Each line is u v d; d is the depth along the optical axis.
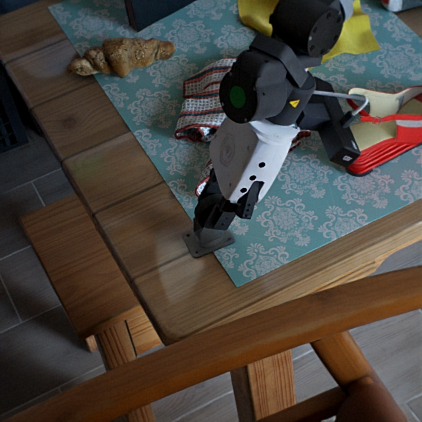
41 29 1.576
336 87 1.409
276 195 1.286
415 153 1.307
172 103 1.426
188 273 1.220
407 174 1.285
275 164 1.103
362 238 1.225
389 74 1.414
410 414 1.898
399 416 0.986
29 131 2.546
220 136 1.161
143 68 1.485
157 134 1.387
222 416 1.940
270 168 1.105
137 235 1.270
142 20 1.533
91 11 1.591
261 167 1.099
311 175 1.303
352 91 1.226
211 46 1.500
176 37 1.524
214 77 1.415
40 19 1.594
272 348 0.908
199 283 1.207
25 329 2.133
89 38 1.546
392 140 1.268
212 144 1.179
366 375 1.010
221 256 1.230
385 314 0.924
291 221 1.255
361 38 1.469
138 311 1.636
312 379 1.972
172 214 1.287
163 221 1.280
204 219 1.209
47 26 1.580
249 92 1.012
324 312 0.910
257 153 1.087
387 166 1.298
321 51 1.034
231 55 1.481
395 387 1.940
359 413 0.985
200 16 1.551
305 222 1.251
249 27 1.520
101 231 1.289
